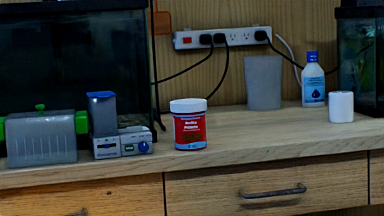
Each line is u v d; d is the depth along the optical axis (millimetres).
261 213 1249
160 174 1191
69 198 1159
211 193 1219
